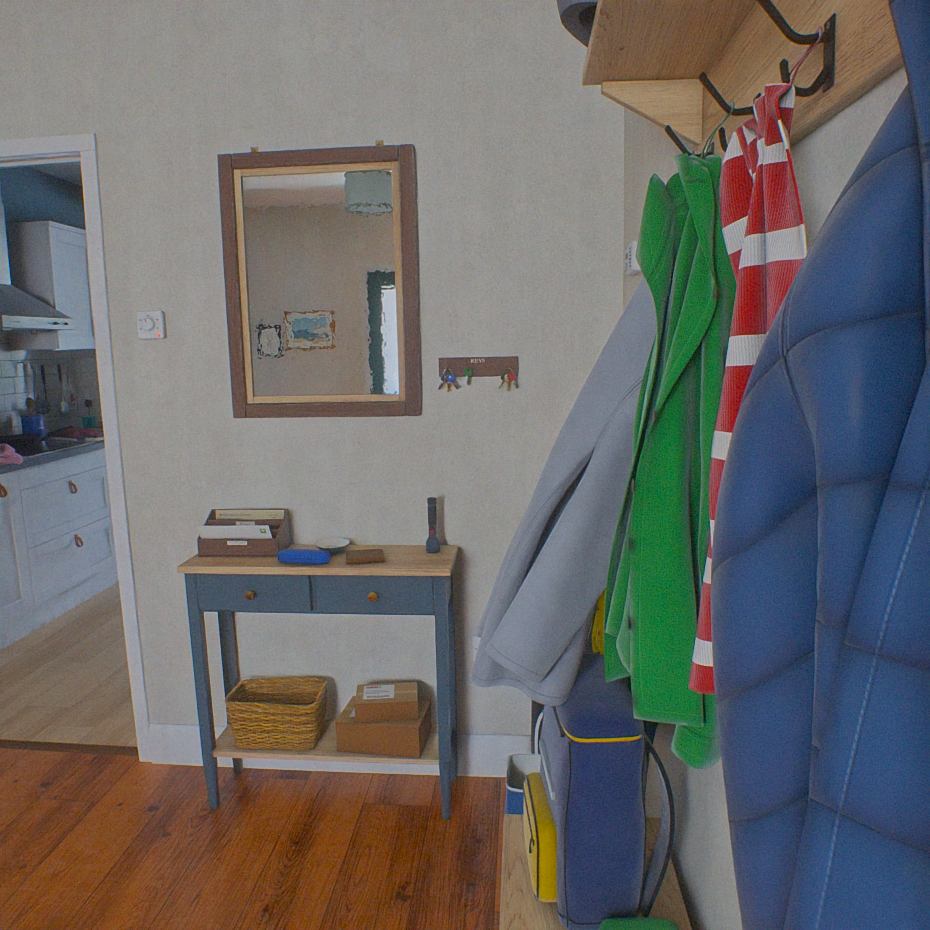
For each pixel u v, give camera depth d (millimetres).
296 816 2168
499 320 2139
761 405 374
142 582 2370
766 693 414
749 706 426
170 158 2137
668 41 958
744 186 714
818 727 349
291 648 2365
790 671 402
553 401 2166
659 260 860
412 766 2378
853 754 291
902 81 539
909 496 278
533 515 1061
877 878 280
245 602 2073
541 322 2131
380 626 2327
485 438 2200
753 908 453
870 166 312
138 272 2202
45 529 3687
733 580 417
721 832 1062
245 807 2213
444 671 2059
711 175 820
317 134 2093
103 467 4209
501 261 2111
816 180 710
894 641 282
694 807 1234
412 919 1757
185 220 2164
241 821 2144
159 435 2282
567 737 1103
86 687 3030
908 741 275
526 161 2060
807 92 630
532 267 2107
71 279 4302
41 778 2362
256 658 2381
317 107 2080
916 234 297
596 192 2058
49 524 3720
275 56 2066
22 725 2710
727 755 458
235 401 2205
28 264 4112
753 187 652
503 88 2032
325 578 2042
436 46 2027
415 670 2342
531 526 1063
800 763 409
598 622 1796
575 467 1039
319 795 2273
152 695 2436
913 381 306
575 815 1100
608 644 1009
